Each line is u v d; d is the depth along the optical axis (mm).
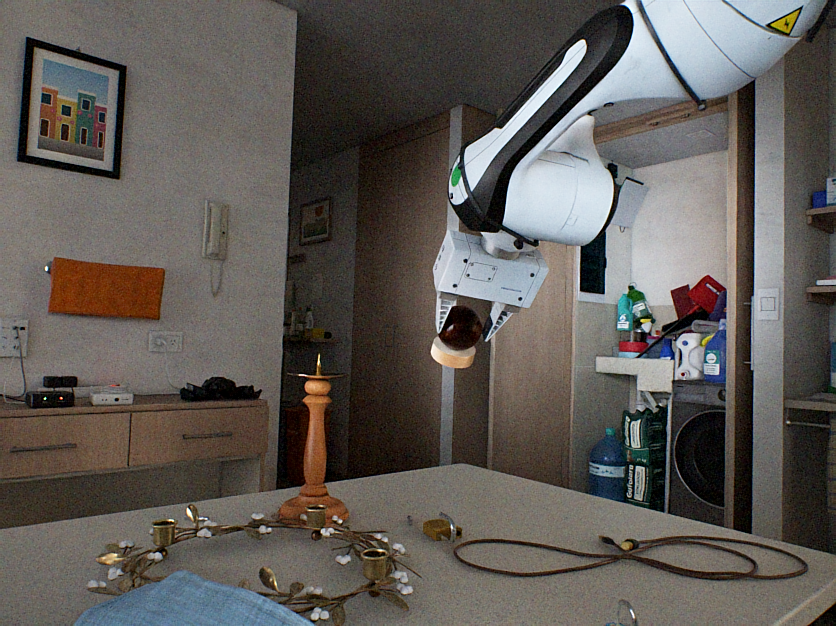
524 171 579
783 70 2210
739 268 2452
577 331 4020
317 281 4648
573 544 799
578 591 645
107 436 1756
